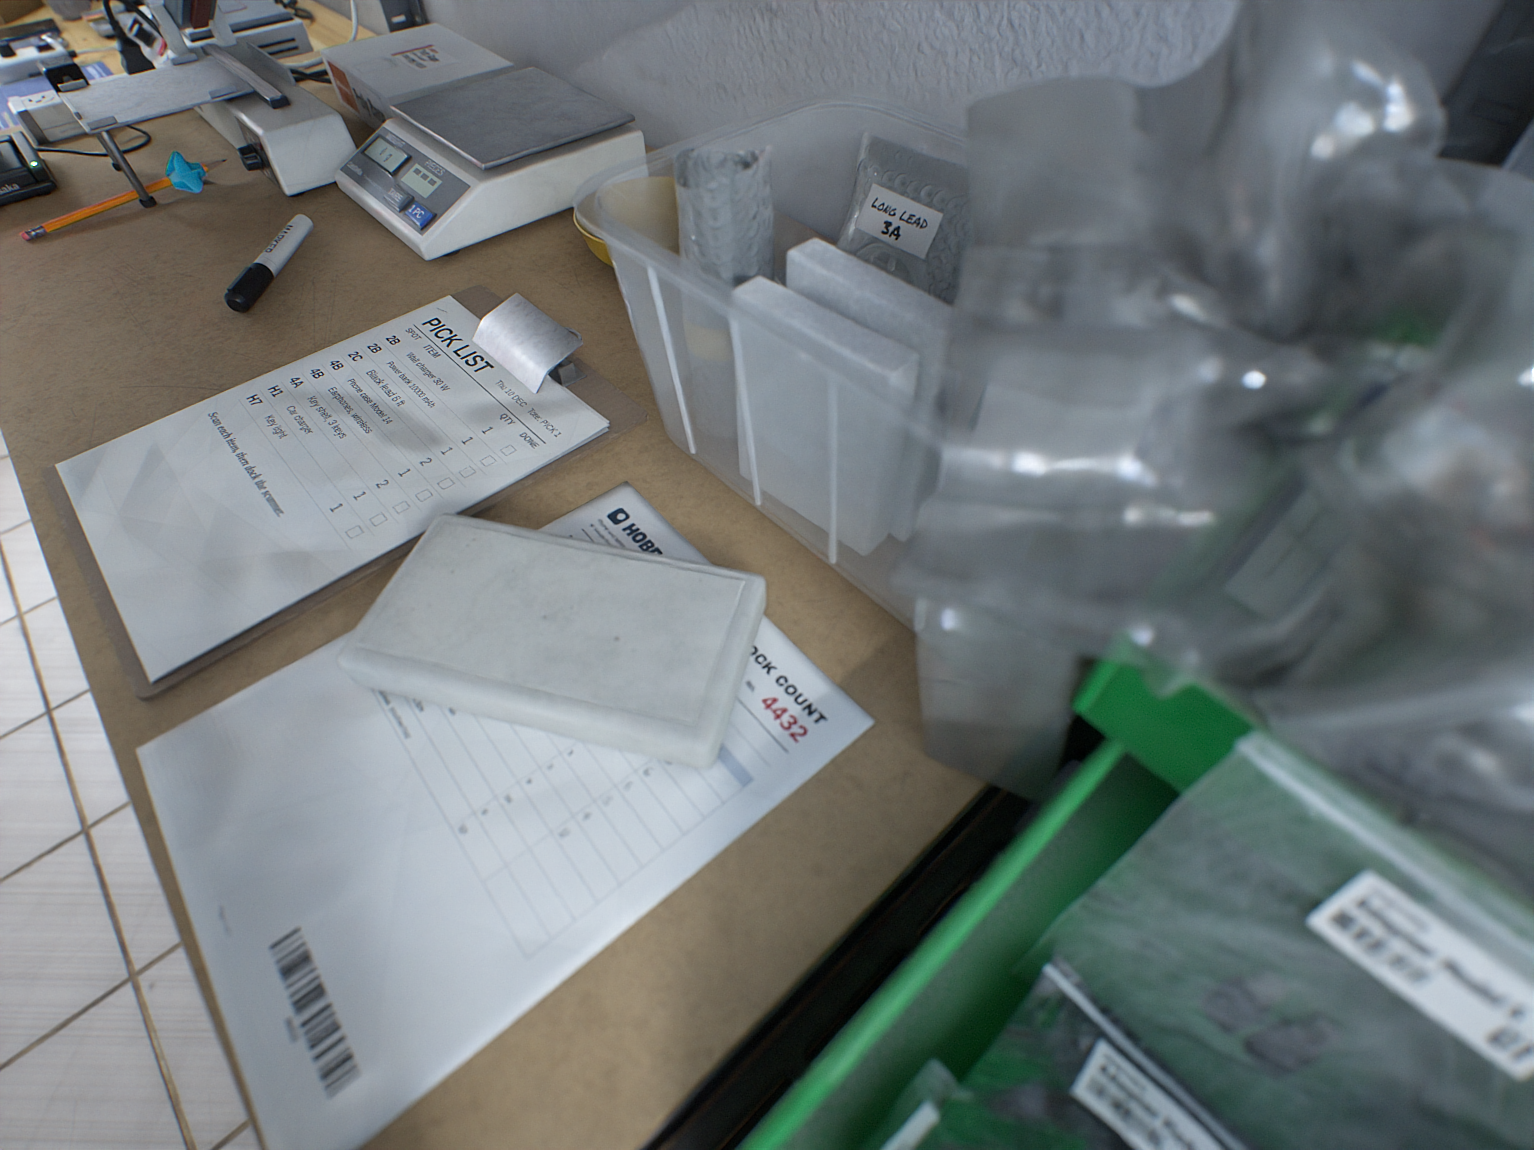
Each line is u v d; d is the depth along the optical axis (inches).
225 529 16.45
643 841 12.35
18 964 42.62
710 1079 10.93
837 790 12.92
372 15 44.13
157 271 23.86
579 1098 10.12
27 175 26.58
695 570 14.57
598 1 27.88
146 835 12.35
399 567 16.03
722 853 12.24
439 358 20.46
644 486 17.60
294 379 19.88
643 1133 9.88
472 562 14.61
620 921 11.55
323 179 26.81
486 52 30.82
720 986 11.00
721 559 16.20
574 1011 10.79
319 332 21.61
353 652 13.34
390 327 21.41
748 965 11.19
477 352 20.63
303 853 12.18
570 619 13.75
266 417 18.88
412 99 28.27
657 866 12.09
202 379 20.21
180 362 20.71
